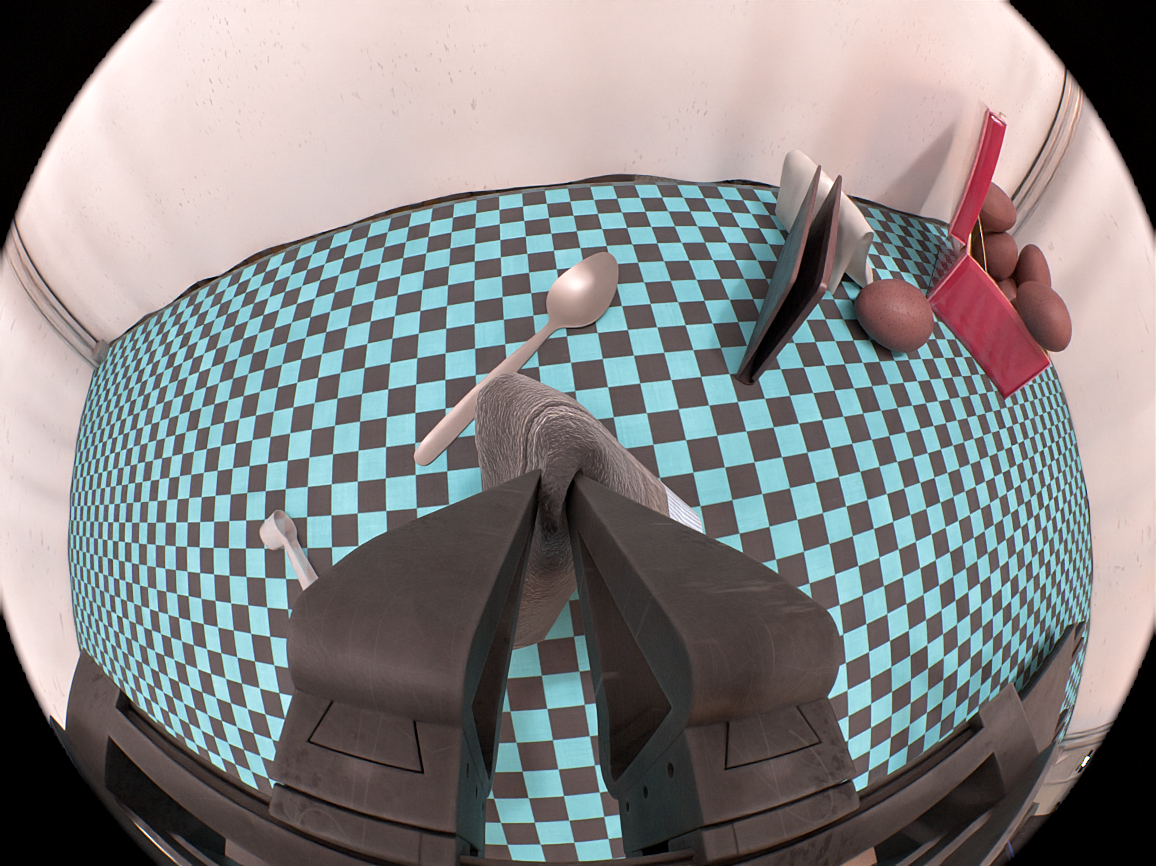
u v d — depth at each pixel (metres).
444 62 0.208
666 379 0.268
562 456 0.100
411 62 0.200
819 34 0.177
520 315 0.285
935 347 0.289
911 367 0.279
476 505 0.073
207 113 0.149
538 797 0.174
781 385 0.269
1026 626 0.185
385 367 0.271
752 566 0.055
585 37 0.205
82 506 0.211
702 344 0.279
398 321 0.285
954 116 0.201
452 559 0.051
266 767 0.159
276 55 0.137
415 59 0.198
